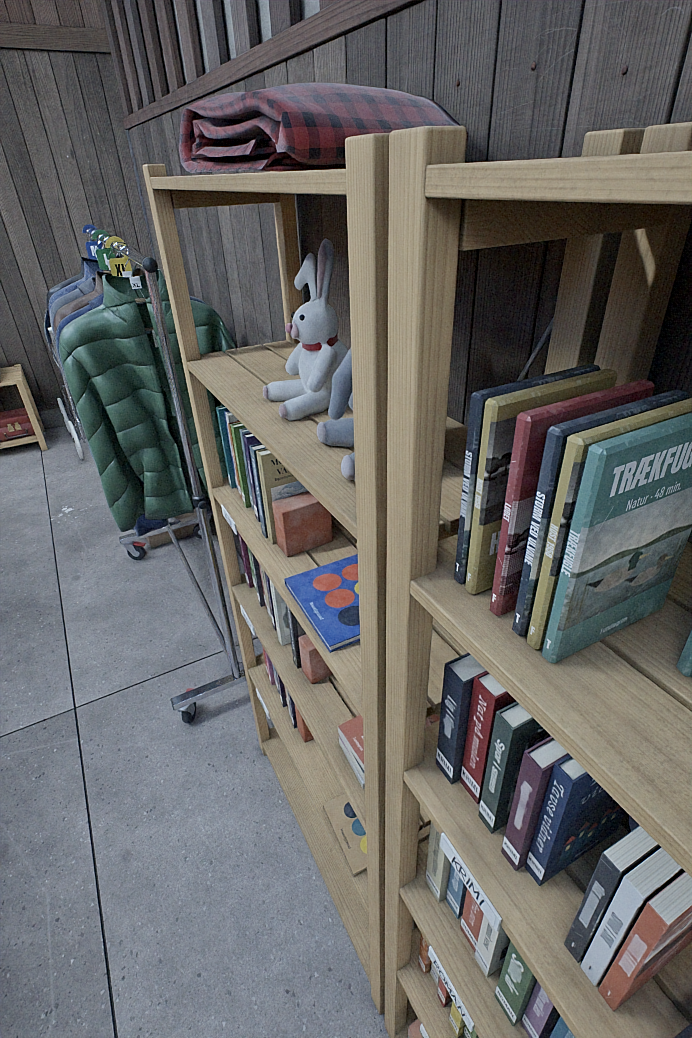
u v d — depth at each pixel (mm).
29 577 2925
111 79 3836
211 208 1702
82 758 2004
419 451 457
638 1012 502
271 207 1308
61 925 1554
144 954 1489
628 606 448
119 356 1619
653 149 463
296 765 1439
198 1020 1370
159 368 1681
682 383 551
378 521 562
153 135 2061
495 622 478
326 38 910
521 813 555
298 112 566
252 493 1200
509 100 637
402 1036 1271
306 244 1199
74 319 1528
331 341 876
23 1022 1381
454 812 659
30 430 4290
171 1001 1403
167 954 1487
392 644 613
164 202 1033
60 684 2294
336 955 1470
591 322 572
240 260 1608
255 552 1129
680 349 543
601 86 540
